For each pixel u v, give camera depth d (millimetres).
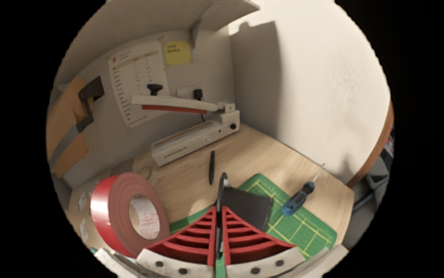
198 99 380
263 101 367
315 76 159
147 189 135
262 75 315
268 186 192
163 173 252
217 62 367
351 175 99
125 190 78
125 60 168
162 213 137
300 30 108
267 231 109
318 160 228
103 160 226
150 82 265
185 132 306
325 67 118
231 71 423
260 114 409
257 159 269
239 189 188
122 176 84
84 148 80
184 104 257
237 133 389
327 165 195
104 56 98
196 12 129
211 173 233
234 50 354
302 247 51
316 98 185
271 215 135
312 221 87
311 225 81
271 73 280
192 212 162
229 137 373
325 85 144
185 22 172
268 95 335
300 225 94
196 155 309
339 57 63
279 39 182
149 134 341
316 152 232
